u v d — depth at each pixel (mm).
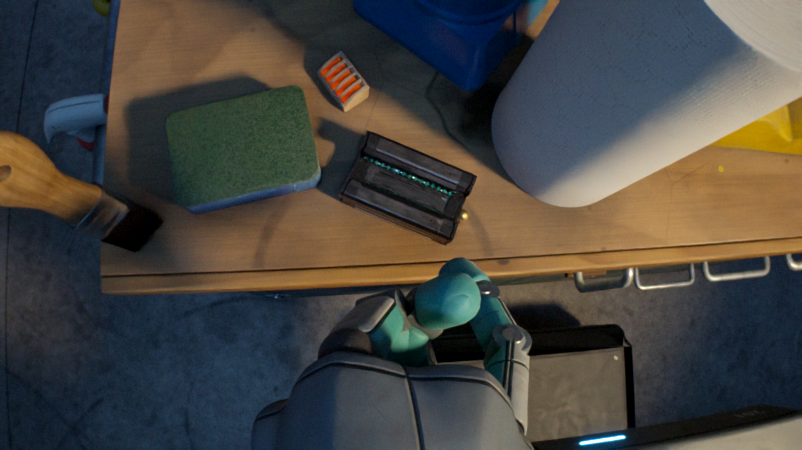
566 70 249
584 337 1051
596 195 342
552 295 1283
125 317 1198
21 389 1145
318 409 144
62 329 1180
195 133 336
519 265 369
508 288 1278
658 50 185
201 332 1207
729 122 203
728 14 153
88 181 1246
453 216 358
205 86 375
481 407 147
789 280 1341
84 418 1148
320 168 371
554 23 258
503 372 204
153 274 352
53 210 229
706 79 179
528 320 1268
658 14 174
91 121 444
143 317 1202
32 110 1266
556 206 379
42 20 1311
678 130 220
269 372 1204
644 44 189
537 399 985
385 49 390
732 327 1304
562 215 378
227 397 1186
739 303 1317
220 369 1196
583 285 590
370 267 362
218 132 337
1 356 1153
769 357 1297
